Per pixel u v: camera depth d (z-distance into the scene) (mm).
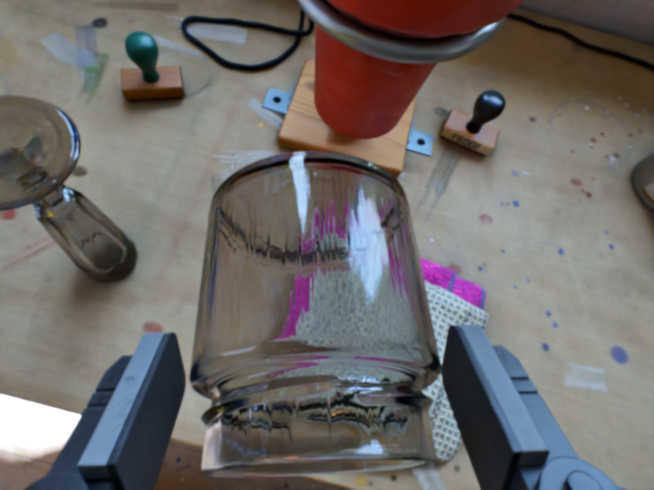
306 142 451
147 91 451
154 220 413
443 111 516
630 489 372
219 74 494
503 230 460
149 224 411
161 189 427
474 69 551
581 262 456
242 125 470
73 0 509
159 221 413
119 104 460
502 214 468
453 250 442
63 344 359
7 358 350
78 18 499
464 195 471
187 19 512
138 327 372
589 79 570
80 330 365
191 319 380
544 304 431
